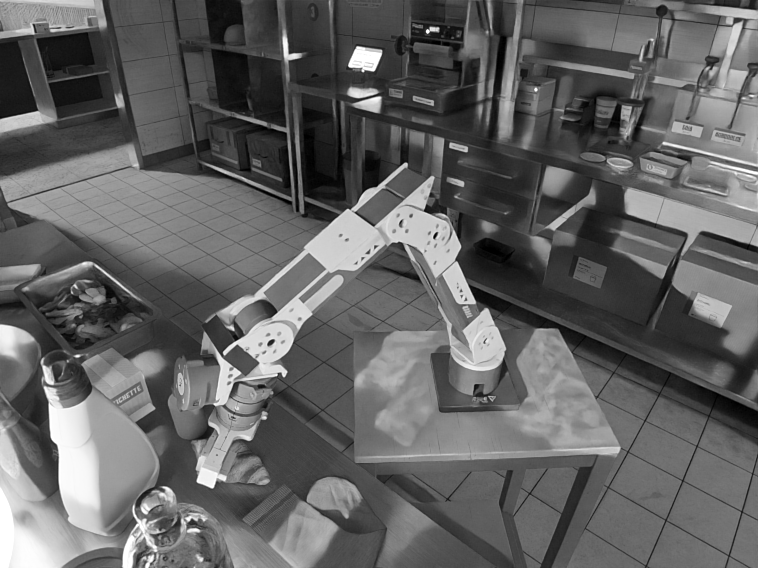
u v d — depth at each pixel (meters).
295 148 3.535
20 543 0.626
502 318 2.529
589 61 2.268
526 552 1.523
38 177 4.054
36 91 5.205
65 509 0.671
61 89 5.501
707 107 1.869
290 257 3.002
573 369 0.980
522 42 2.434
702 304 1.932
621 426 1.947
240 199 3.697
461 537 1.232
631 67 1.775
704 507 1.645
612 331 2.093
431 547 0.641
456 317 0.767
